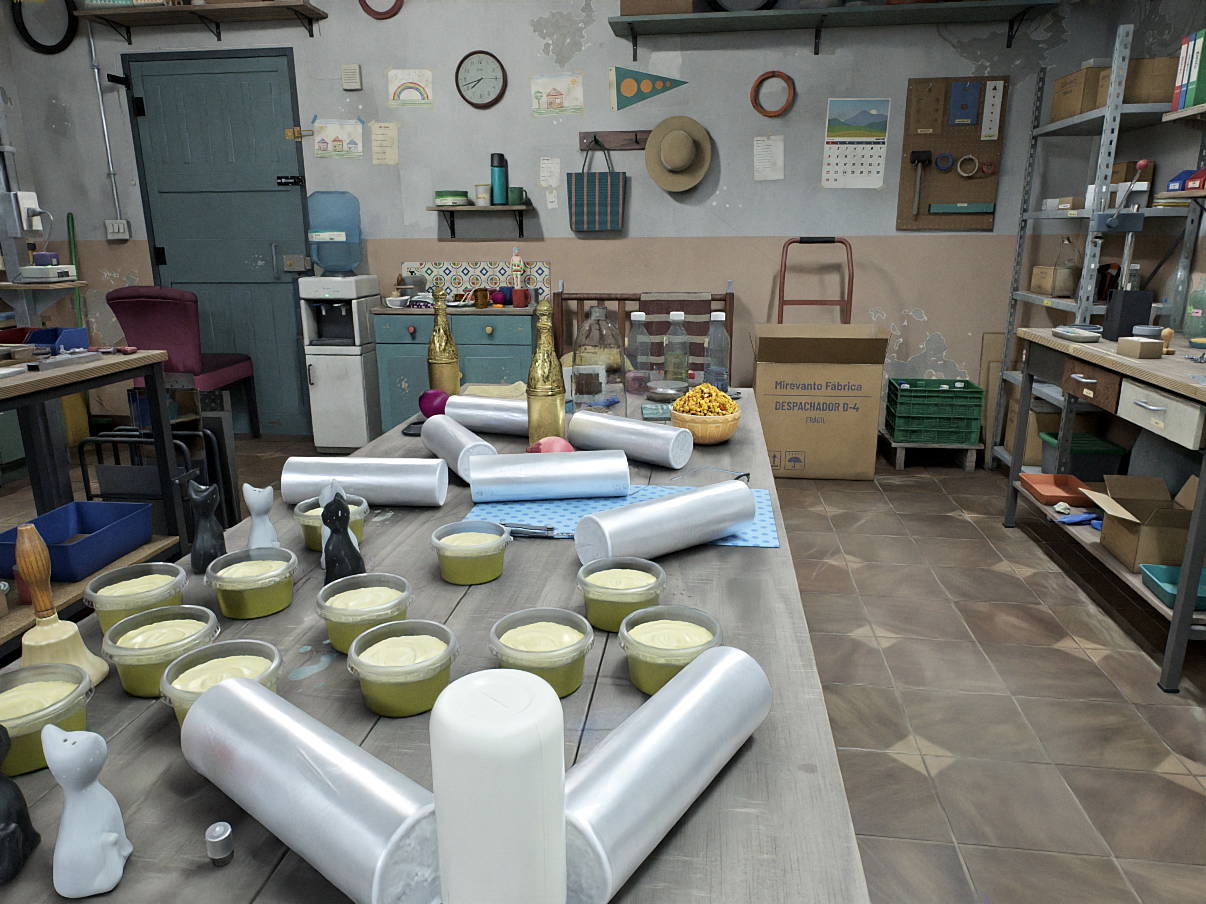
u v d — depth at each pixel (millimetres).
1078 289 3406
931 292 4210
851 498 3706
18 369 2162
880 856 1592
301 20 4184
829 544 3168
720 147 4167
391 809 501
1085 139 3933
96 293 4851
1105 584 2795
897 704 2100
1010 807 1724
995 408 4209
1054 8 3810
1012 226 4076
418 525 1201
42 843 579
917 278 4201
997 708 2079
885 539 3214
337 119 4390
